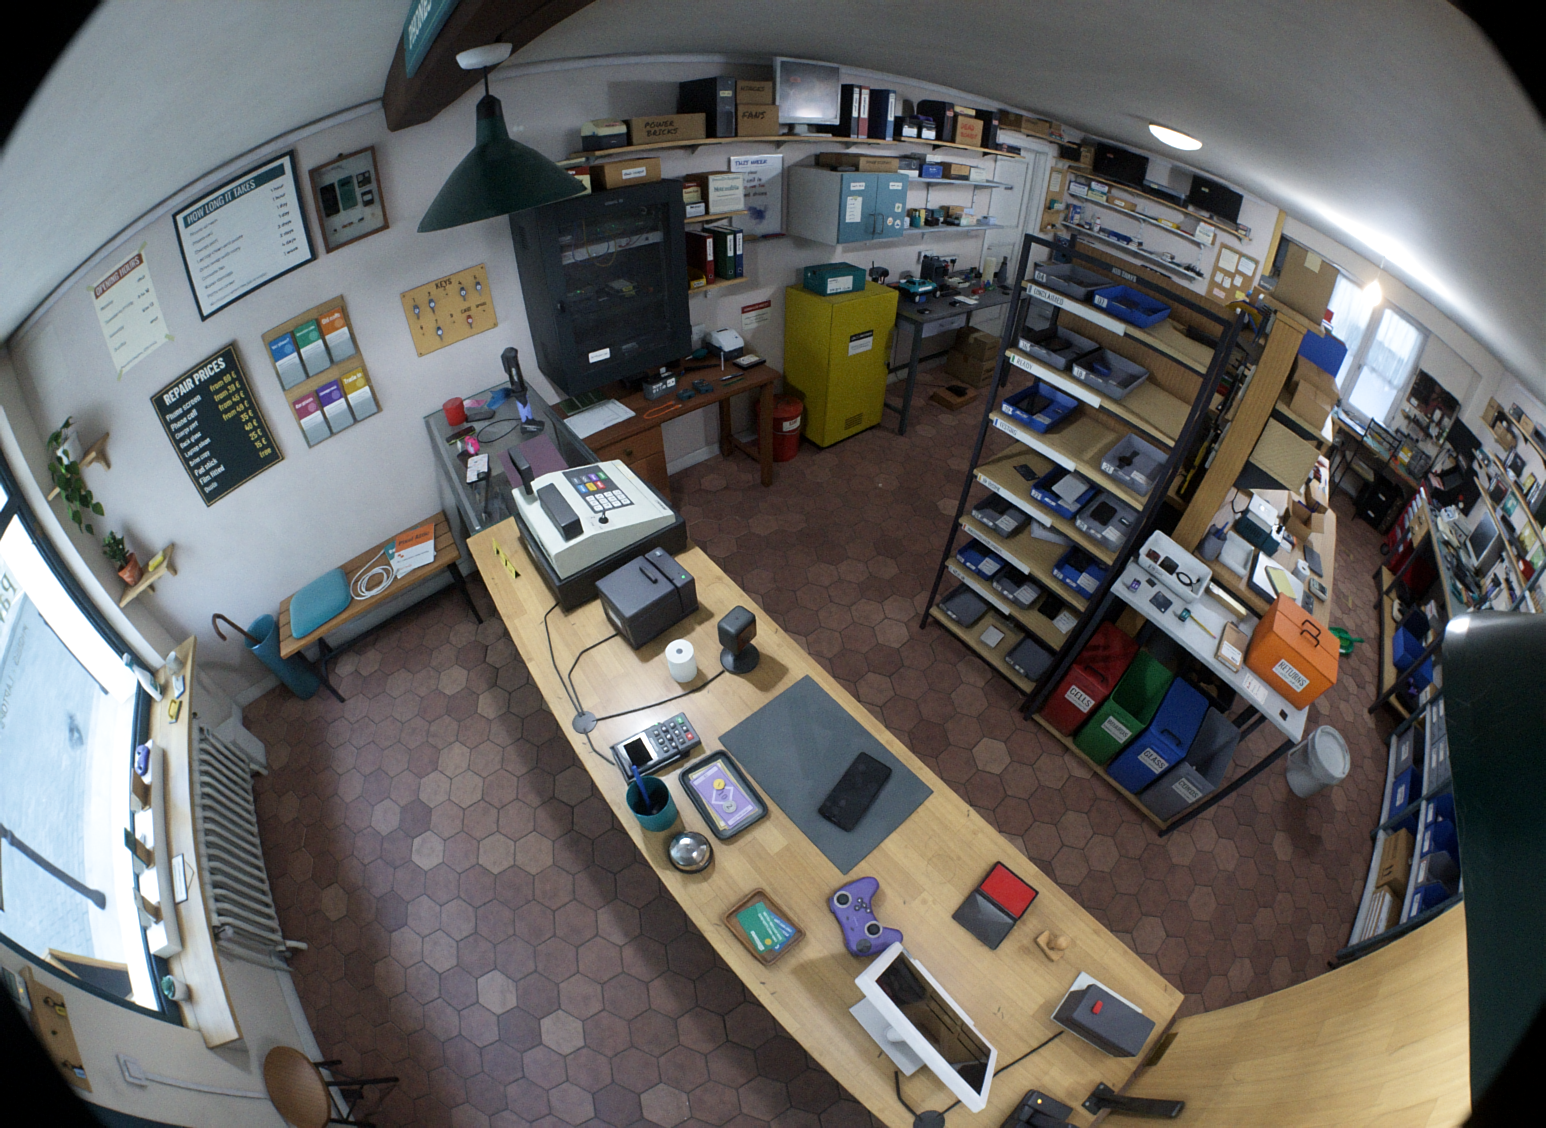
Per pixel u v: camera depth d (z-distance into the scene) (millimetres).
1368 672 2154
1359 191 763
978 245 3829
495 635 2396
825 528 2959
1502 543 1287
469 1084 1037
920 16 931
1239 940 1315
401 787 1812
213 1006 549
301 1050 840
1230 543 1632
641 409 2402
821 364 3040
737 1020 1344
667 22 1082
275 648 1792
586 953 1469
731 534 2908
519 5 350
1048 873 1672
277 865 1427
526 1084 1088
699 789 1006
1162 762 1609
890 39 1313
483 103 582
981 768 1998
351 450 1869
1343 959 1047
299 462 1706
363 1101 839
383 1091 905
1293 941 1223
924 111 2500
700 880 884
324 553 1996
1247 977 1187
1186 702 1680
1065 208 4298
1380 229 1030
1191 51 536
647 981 1421
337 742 1904
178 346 1039
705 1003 1381
